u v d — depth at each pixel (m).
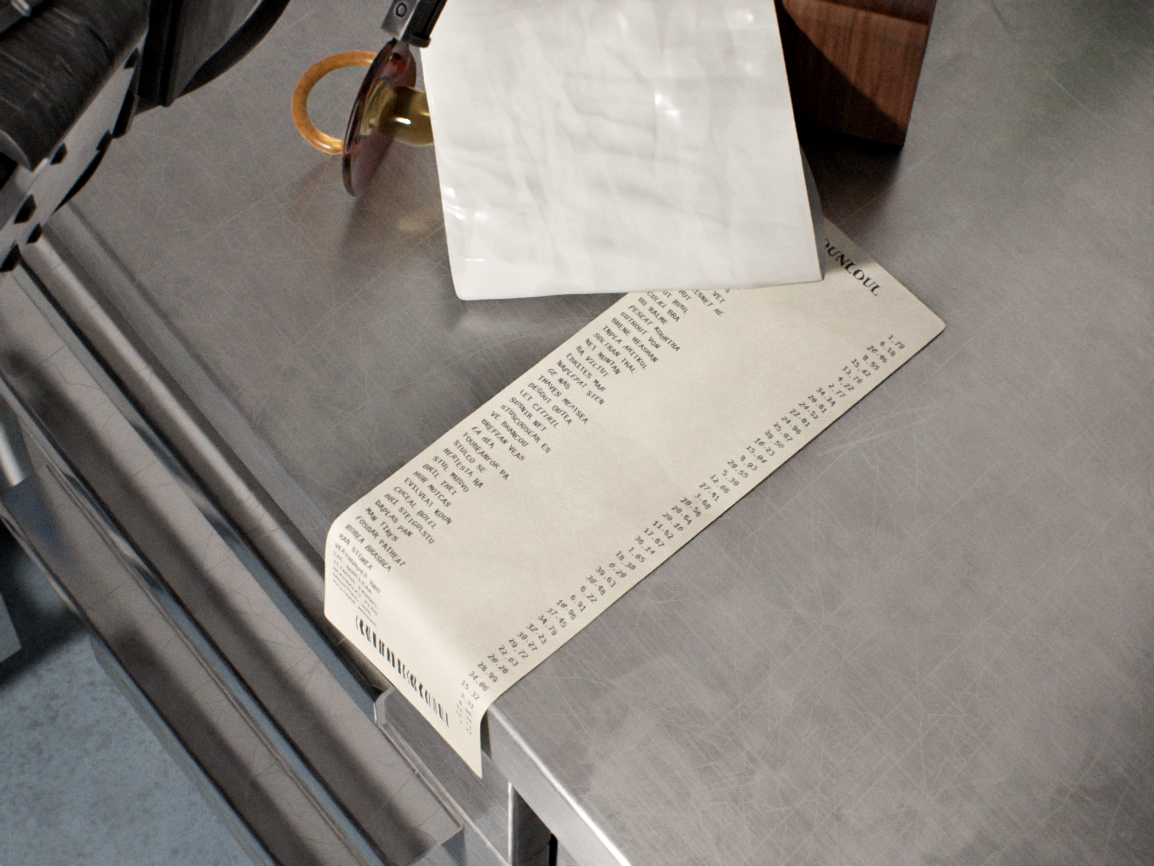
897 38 0.820
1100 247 0.858
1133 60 0.898
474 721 0.777
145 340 0.871
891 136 0.864
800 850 0.749
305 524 0.828
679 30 0.824
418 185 0.863
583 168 0.826
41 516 1.288
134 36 0.539
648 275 0.822
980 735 0.768
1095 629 0.787
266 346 0.830
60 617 1.714
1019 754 0.766
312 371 0.826
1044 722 0.771
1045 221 0.862
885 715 0.771
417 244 0.851
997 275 0.851
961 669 0.779
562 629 0.782
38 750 1.666
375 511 0.800
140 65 0.576
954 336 0.839
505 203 0.823
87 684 1.691
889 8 0.817
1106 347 0.838
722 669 0.777
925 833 0.752
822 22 0.823
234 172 0.863
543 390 0.823
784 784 0.759
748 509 0.805
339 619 0.831
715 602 0.789
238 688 1.014
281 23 0.896
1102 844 0.752
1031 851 0.750
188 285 0.841
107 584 1.270
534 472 0.808
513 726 0.767
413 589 0.786
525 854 0.953
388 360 0.828
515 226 0.821
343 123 0.875
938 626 0.786
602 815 0.753
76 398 1.068
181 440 0.870
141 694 1.244
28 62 0.522
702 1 0.820
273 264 0.845
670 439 0.815
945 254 0.854
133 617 1.262
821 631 0.785
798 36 0.832
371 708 0.834
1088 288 0.849
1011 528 0.804
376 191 0.861
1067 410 0.826
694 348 0.832
